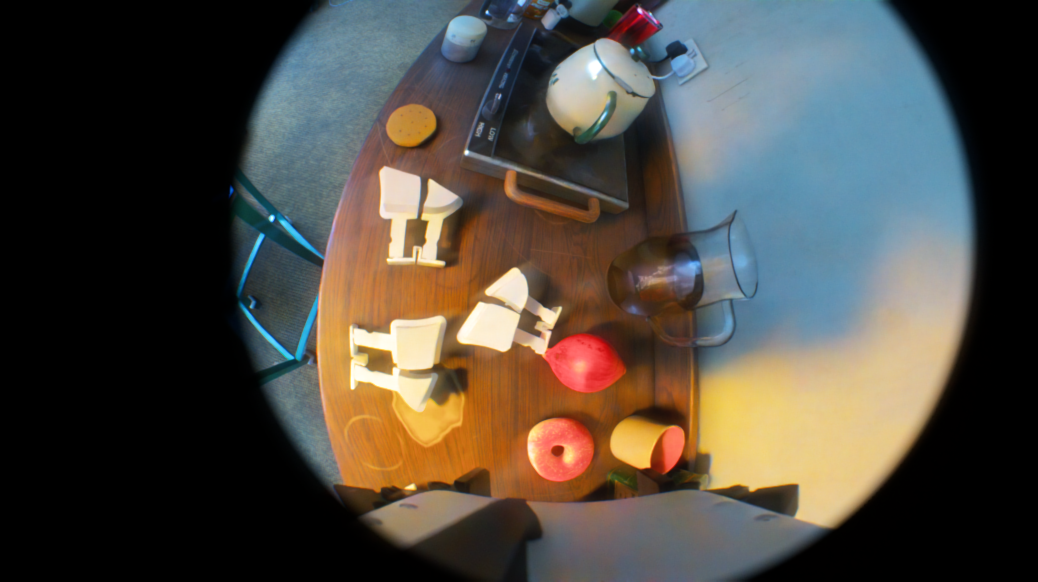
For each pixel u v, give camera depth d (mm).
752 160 356
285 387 281
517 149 270
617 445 270
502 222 286
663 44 582
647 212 469
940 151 97
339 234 158
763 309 305
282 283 413
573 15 464
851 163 223
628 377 343
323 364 113
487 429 202
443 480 144
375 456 110
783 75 309
